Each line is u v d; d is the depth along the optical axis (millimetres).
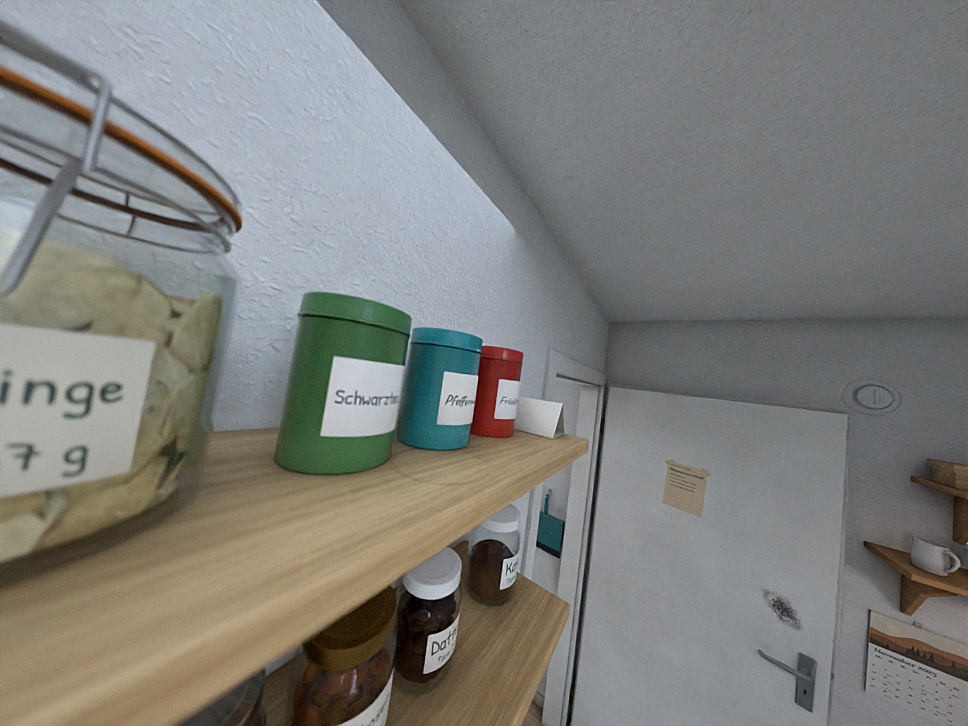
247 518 108
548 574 1607
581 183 551
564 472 1633
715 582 1084
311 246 254
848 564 975
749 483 1060
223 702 149
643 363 1463
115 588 70
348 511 123
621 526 1338
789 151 420
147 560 80
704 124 399
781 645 944
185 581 75
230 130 201
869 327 1021
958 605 833
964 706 795
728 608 1048
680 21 293
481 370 326
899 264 661
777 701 930
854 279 760
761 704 953
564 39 323
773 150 423
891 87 320
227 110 199
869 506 965
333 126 261
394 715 231
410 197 344
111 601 66
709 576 1098
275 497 126
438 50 352
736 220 593
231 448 177
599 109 400
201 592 73
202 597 72
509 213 548
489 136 471
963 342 894
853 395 1023
